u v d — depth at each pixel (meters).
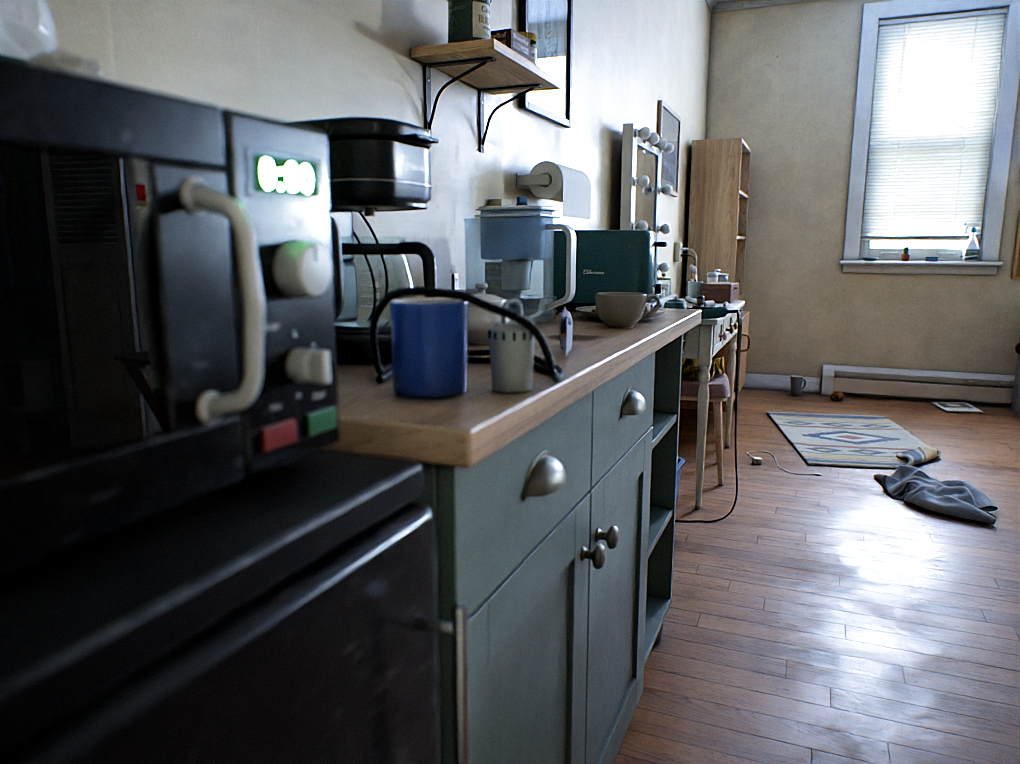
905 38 4.701
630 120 3.264
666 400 1.837
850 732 1.575
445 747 0.697
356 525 0.514
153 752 0.347
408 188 0.949
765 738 1.556
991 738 1.557
